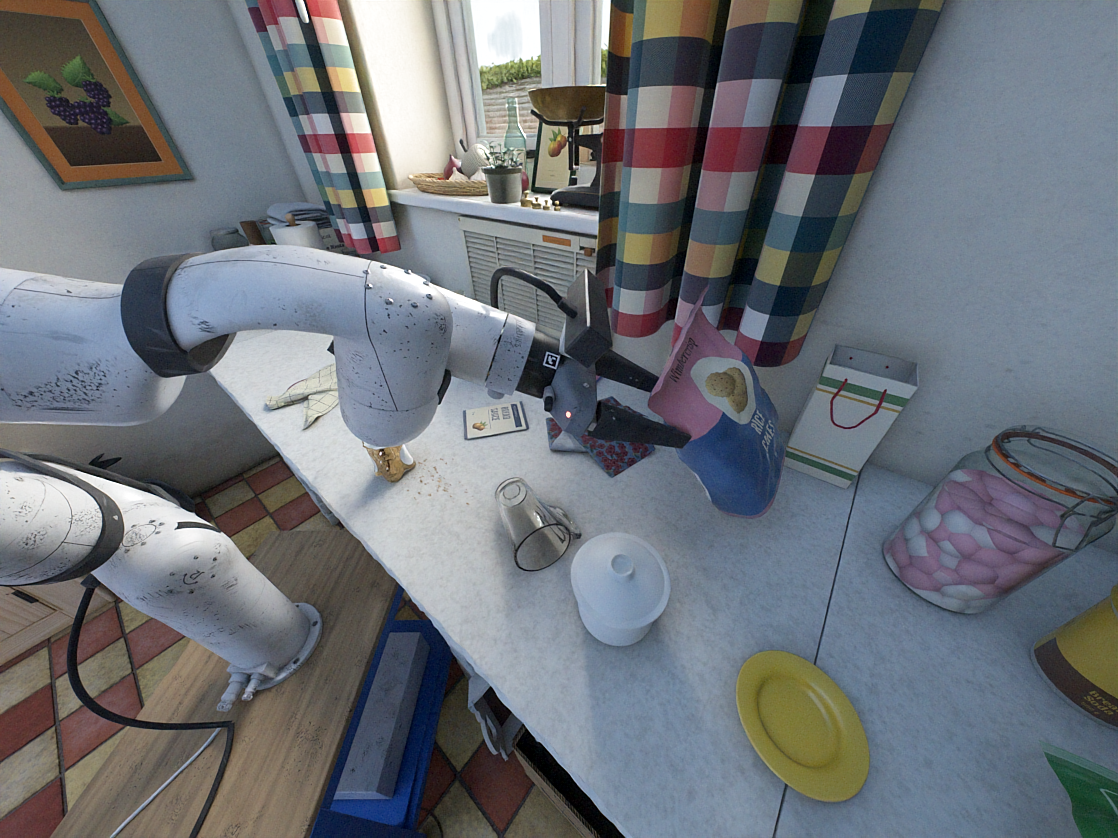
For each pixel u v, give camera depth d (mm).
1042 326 433
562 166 913
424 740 838
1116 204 364
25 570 316
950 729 353
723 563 491
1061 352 434
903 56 339
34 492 320
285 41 823
